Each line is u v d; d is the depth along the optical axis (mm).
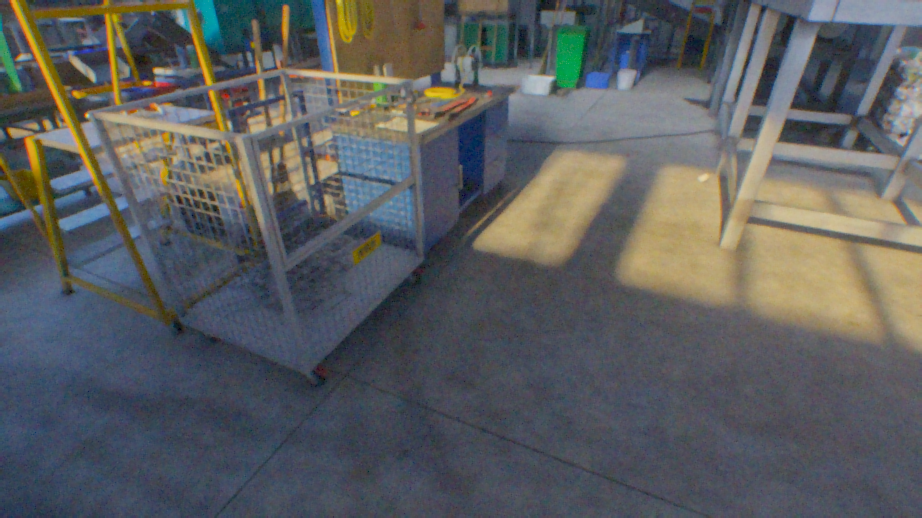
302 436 1760
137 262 1951
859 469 1625
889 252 2953
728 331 2285
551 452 1700
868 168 4315
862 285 2628
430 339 2241
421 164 2413
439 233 2832
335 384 1990
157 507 1514
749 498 1539
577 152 4679
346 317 2092
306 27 8389
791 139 5106
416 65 3163
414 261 2508
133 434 1762
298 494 1559
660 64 9769
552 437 1757
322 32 2372
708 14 9082
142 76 7602
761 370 2053
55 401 1898
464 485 1589
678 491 1564
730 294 2556
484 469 1641
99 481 1591
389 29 2786
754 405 1882
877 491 1551
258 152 1362
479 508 1518
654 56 9696
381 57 2779
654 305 2471
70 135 1850
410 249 2747
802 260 2868
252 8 6872
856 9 1988
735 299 2515
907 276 2708
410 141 2169
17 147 4936
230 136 1320
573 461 1667
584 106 6410
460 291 2586
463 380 2010
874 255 2920
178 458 1674
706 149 4778
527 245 3034
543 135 5195
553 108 6304
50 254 2945
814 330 2287
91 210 2374
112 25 2190
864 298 2519
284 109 2581
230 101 2220
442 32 3383
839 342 2209
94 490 1562
